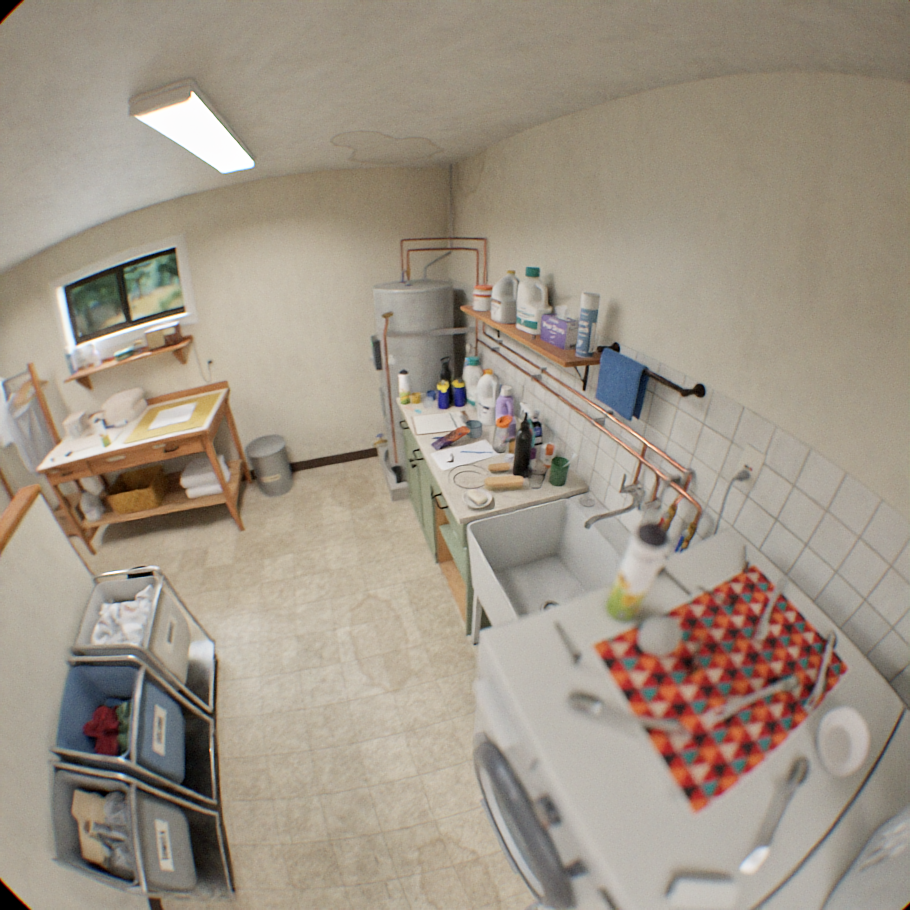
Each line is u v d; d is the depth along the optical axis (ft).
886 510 1.574
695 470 3.437
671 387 3.266
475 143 5.560
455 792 3.988
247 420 9.410
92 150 1.915
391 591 7.210
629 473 4.458
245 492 9.763
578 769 1.347
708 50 1.364
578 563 5.111
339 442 10.758
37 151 1.151
